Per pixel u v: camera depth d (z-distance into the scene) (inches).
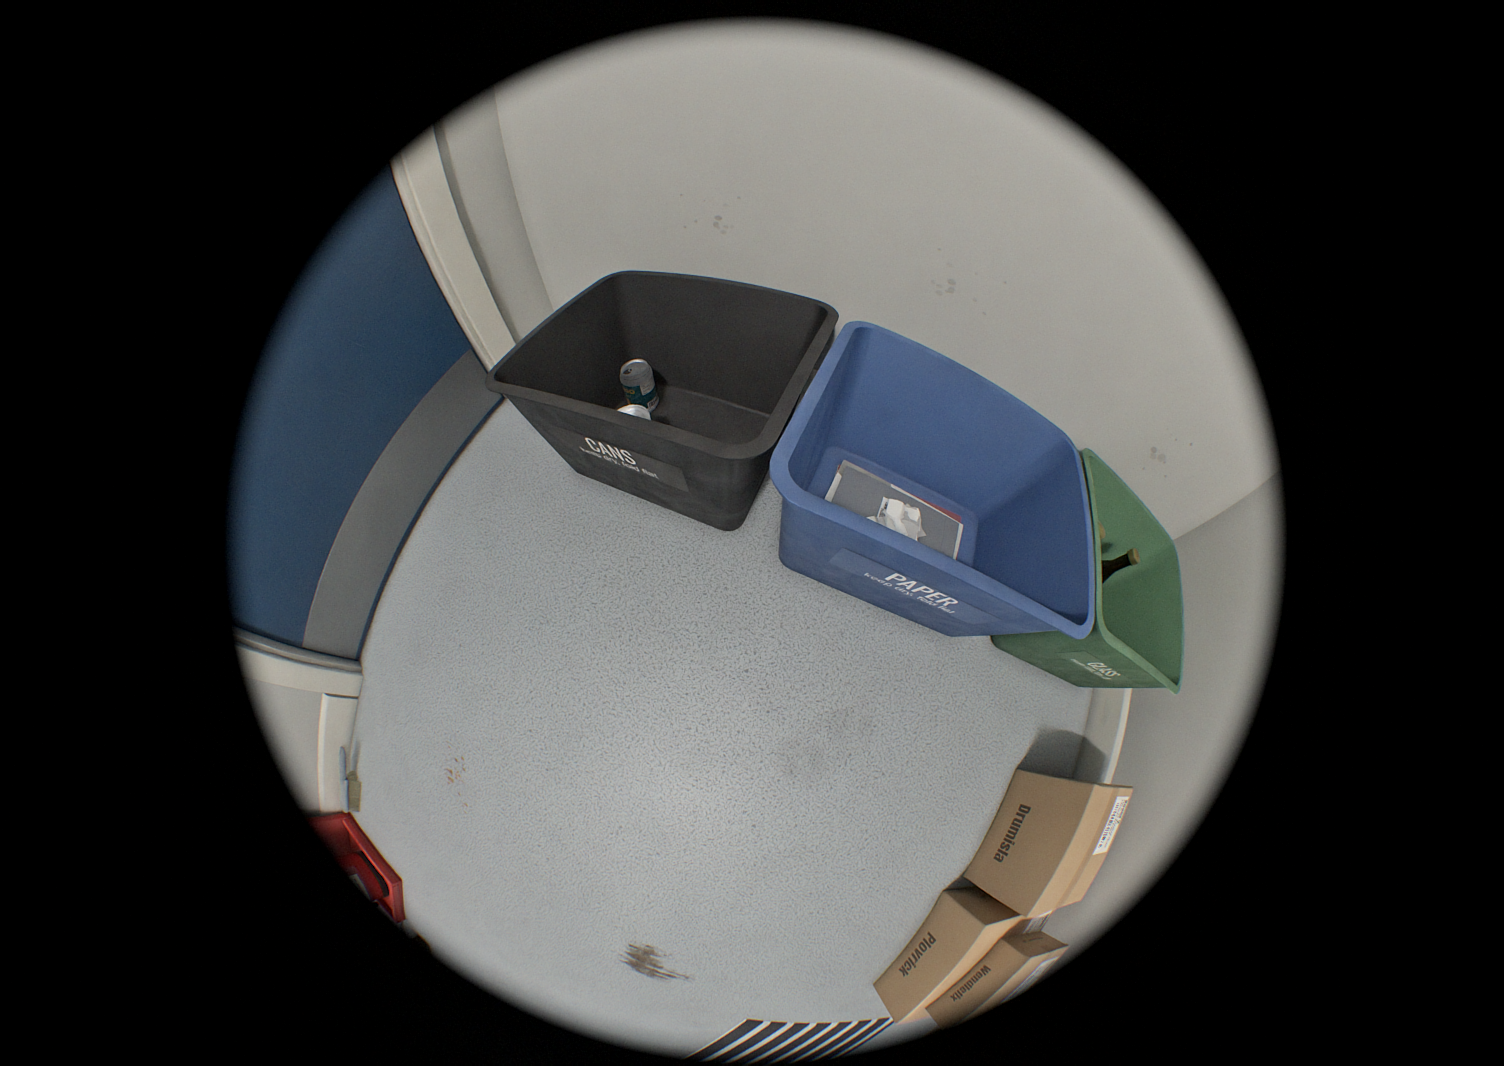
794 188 10.94
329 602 11.49
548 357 16.91
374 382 11.61
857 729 18.17
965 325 14.40
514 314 21.21
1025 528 17.70
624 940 10.05
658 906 12.12
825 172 9.48
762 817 15.71
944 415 18.71
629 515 22.67
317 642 9.75
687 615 20.37
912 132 5.54
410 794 11.60
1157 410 9.13
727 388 25.50
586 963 7.81
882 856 14.43
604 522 22.35
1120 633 16.91
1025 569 16.40
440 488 22.57
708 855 14.36
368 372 10.63
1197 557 10.40
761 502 23.64
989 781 16.35
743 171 10.53
